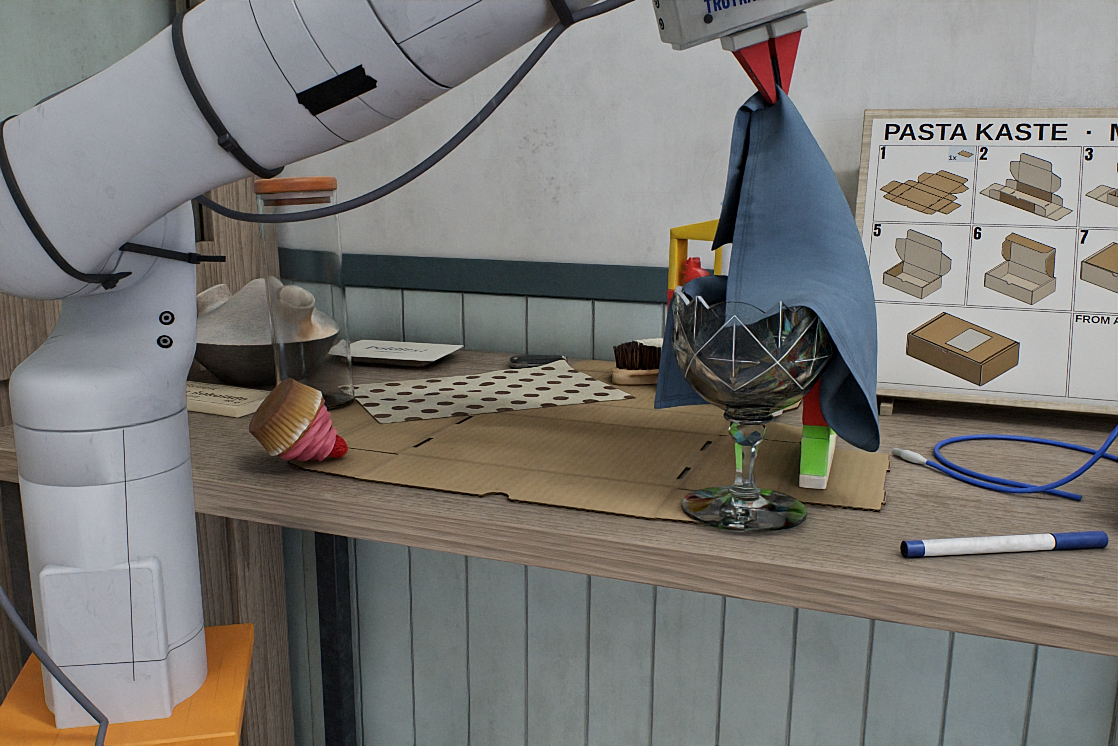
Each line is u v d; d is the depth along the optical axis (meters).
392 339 1.409
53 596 0.530
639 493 0.763
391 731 1.549
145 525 0.541
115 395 0.519
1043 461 0.861
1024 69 1.064
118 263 0.512
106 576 0.534
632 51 1.212
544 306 1.315
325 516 0.766
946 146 1.048
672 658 1.350
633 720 1.391
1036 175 1.013
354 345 1.301
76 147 0.460
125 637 0.543
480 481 0.790
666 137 1.218
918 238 1.043
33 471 0.525
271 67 0.425
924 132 1.058
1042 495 0.772
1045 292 0.994
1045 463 0.855
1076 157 1.003
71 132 0.461
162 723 0.552
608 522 0.710
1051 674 1.175
